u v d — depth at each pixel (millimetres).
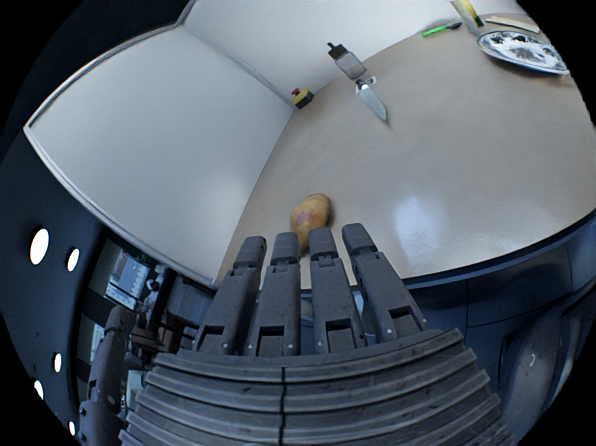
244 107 646
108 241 4092
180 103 468
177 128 453
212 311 66
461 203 134
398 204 189
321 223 239
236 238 477
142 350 3320
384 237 183
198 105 513
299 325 65
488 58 132
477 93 149
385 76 371
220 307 68
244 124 628
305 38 558
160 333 2014
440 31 291
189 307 3008
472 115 150
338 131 381
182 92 476
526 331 173
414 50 340
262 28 531
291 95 808
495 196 108
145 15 691
